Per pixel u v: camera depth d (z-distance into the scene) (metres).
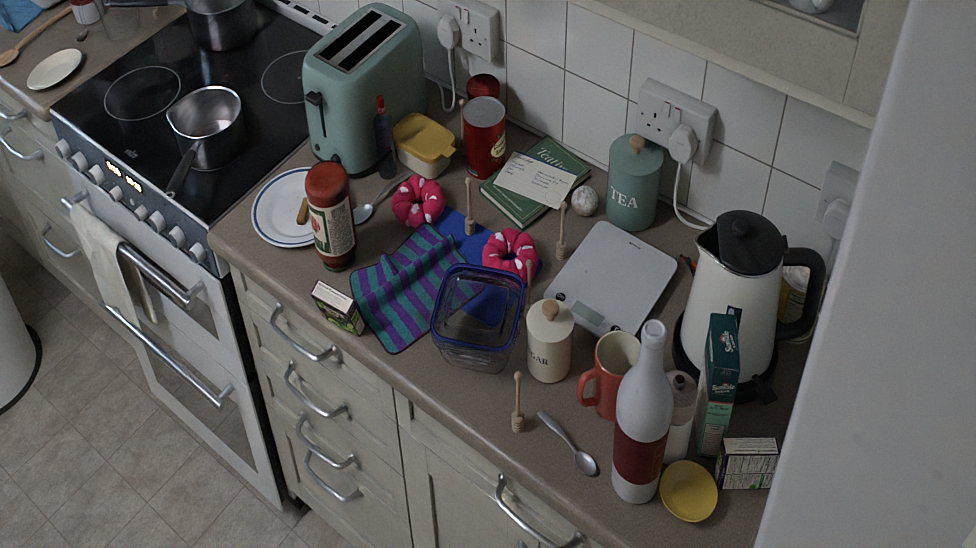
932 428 0.774
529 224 1.691
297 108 1.958
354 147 1.748
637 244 1.622
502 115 1.731
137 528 2.382
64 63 2.100
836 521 0.909
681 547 1.263
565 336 1.399
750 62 1.086
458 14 1.795
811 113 1.427
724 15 1.078
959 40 0.603
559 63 1.732
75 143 1.985
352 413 1.782
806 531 0.946
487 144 1.729
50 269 2.767
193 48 2.127
